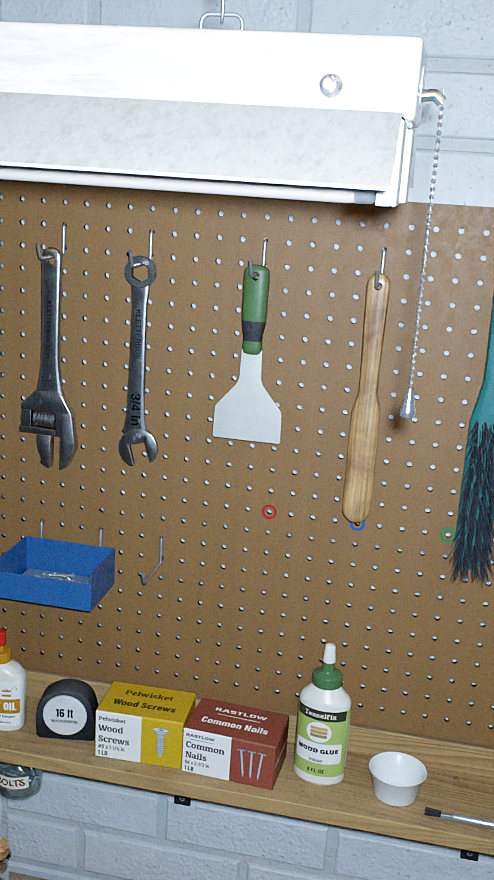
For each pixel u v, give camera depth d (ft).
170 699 3.781
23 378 3.728
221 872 4.217
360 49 1.633
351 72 1.646
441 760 3.777
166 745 3.666
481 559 3.215
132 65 1.719
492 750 3.722
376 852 4.027
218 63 1.688
